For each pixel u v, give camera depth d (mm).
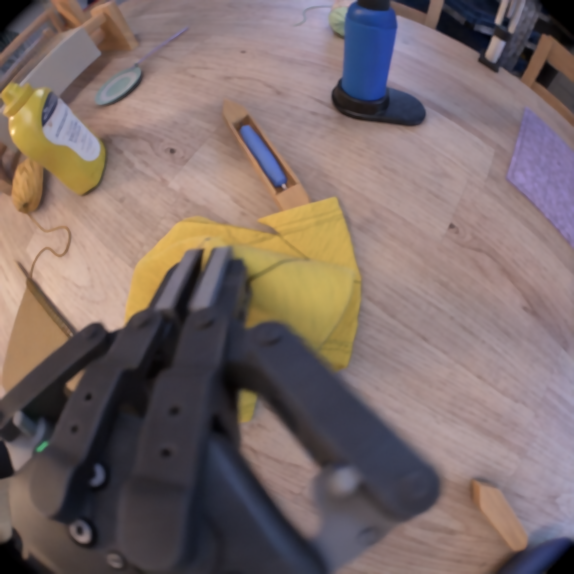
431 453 213
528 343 219
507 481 192
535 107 269
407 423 221
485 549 172
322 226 235
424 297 240
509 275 234
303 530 209
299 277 132
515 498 184
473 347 226
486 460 202
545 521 160
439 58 295
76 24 290
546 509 166
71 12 241
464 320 232
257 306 130
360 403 56
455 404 219
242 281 100
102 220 287
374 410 54
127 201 288
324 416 54
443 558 180
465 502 195
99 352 75
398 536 197
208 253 111
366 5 146
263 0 363
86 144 261
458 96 278
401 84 287
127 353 71
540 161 247
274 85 300
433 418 219
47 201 309
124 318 263
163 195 283
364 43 183
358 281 242
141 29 391
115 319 263
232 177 278
